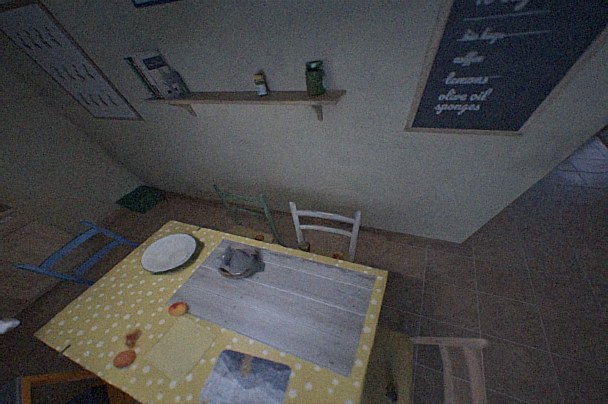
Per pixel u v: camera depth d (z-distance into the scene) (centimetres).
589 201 197.3
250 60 97.6
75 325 92.5
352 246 129.2
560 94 74.8
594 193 203.6
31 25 116.6
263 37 88.0
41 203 193.3
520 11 61.2
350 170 138.7
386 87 89.9
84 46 119.1
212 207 247.1
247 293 94.9
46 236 171.8
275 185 181.6
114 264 201.2
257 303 91.2
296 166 151.8
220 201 244.8
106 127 184.7
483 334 131.7
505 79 75.1
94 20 104.1
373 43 78.6
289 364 74.5
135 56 98.8
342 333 79.7
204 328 85.4
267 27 84.5
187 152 179.5
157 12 92.2
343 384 69.2
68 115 186.9
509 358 122.1
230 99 103.7
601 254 160.3
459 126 93.4
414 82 85.3
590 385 111.0
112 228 238.7
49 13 107.2
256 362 75.8
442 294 151.2
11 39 129.5
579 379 113.0
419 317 142.2
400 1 67.4
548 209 195.5
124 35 106.1
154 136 174.1
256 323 85.4
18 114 168.1
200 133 153.0
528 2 59.4
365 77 89.1
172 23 94.2
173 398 71.1
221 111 129.2
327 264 101.3
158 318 91.0
